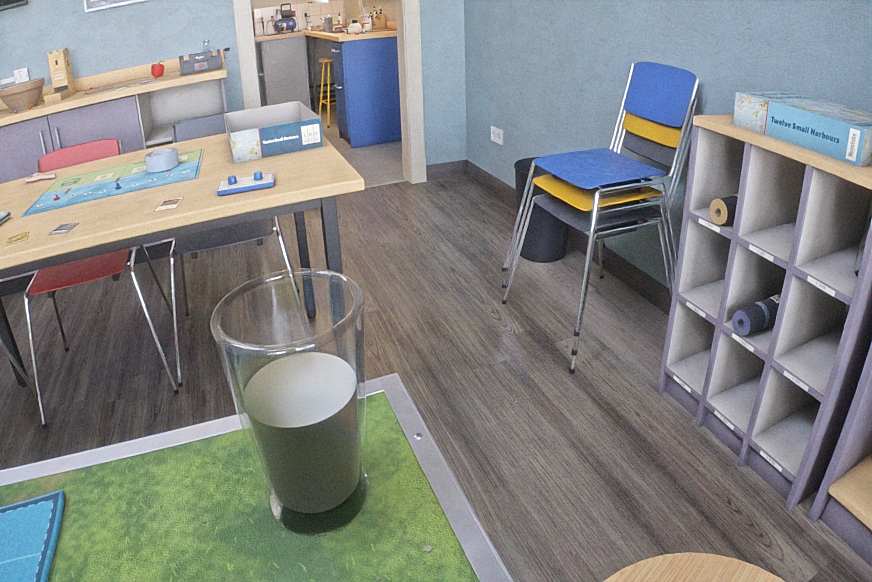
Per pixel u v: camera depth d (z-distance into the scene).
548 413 1.817
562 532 1.401
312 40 6.126
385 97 4.886
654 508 1.441
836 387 1.202
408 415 0.386
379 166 4.388
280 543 0.294
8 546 0.272
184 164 1.670
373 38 4.643
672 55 2.003
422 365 2.080
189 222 1.277
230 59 3.202
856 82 1.313
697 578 0.520
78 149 1.999
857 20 1.260
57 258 1.222
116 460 0.347
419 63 3.654
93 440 1.725
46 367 2.106
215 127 2.228
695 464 1.566
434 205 3.556
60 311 2.537
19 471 0.330
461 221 3.302
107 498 0.317
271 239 3.192
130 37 2.912
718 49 1.782
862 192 1.296
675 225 2.188
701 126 1.474
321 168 1.517
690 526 1.373
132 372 2.075
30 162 2.499
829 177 1.202
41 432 1.748
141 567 0.275
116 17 2.836
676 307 1.734
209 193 1.388
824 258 1.300
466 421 1.804
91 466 0.341
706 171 1.570
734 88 1.756
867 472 1.273
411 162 3.895
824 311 1.418
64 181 1.639
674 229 2.198
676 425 1.721
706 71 1.860
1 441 1.693
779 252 1.337
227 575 0.274
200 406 1.894
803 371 1.319
